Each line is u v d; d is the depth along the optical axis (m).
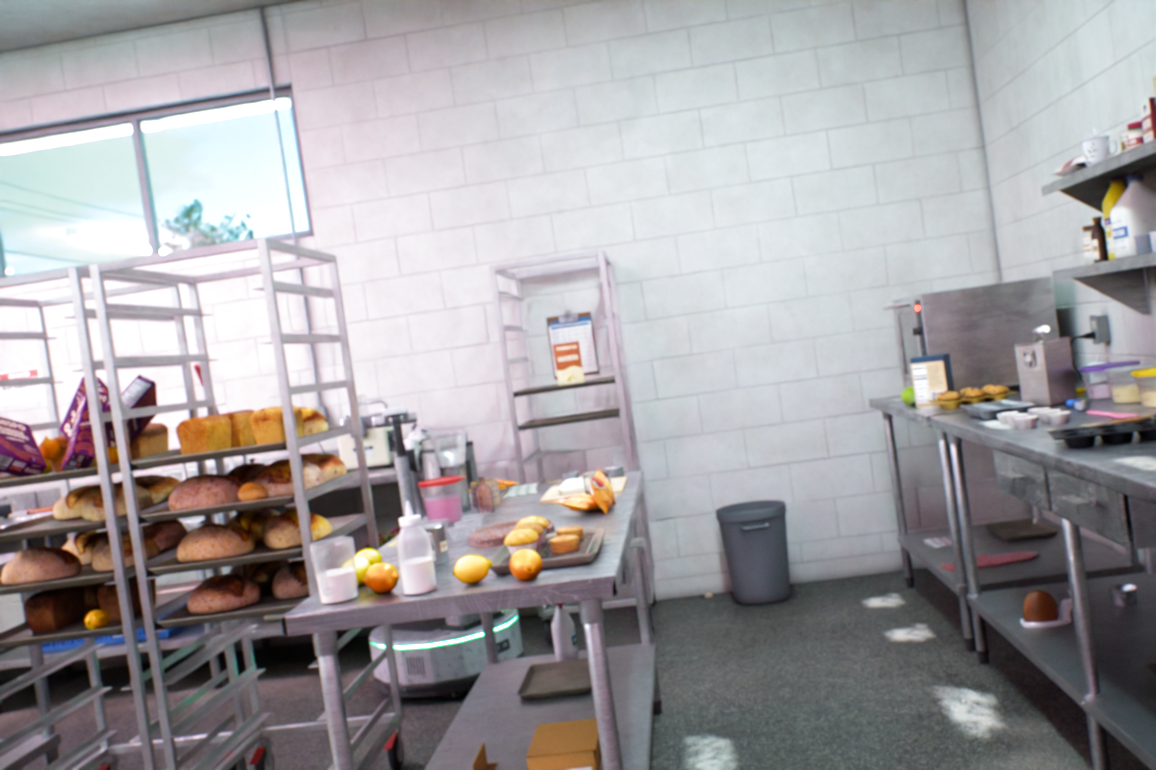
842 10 5.545
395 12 5.725
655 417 5.703
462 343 5.768
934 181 5.543
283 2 5.750
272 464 3.454
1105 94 3.982
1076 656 3.202
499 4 5.680
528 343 5.740
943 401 4.246
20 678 3.476
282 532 3.376
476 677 4.487
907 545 5.065
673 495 5.712
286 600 3.391
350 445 5.387
